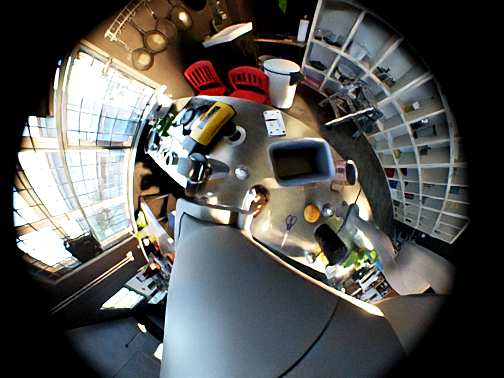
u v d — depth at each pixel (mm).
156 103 228
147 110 224
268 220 437
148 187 999
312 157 304
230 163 418
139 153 579
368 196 677
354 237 313
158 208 1419
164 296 2909
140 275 973
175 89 361
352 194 287
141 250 1097
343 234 342
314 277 1312
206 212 72
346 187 295
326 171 237
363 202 258
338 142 738
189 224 62
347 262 317
